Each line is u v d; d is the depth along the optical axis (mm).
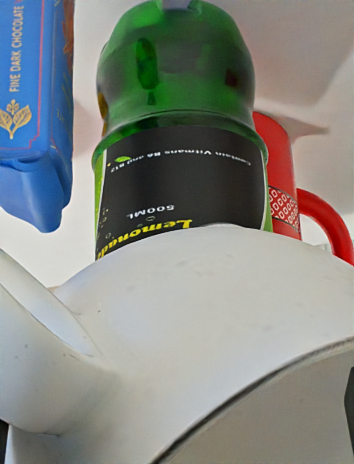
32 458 147
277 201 382
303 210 428
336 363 218
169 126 284
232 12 335
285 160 400
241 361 138
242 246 166
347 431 220
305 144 429
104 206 288
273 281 155
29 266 554
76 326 149
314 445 225
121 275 162
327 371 220
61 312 151
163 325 148
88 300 160
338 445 221
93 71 366
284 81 379
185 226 268
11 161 212
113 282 161
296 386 226
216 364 138
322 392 223
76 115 396
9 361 121
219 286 153
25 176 214
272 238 173
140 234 271
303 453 227
